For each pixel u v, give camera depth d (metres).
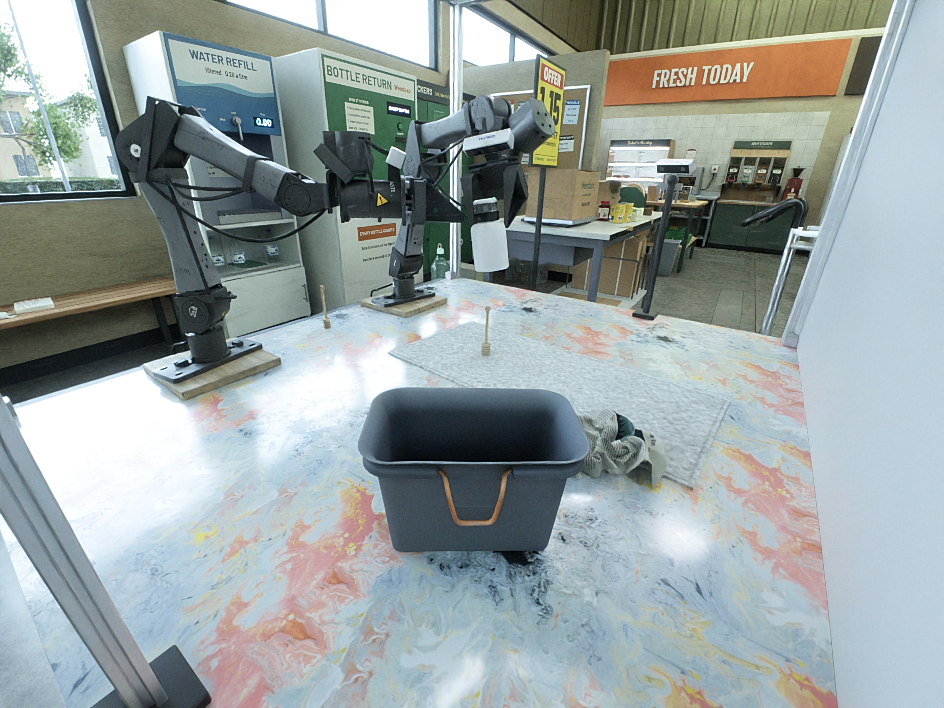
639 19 7.049
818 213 6.554
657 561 0.413
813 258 0.903
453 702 0.298
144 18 2.277
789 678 0.312
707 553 0.423
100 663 0.240
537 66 1.219
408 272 1.156
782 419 0.665
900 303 0.414
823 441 0.537
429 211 0.674
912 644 0.235
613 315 1.157
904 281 0.420
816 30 5.881
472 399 0.453
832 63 5.851
